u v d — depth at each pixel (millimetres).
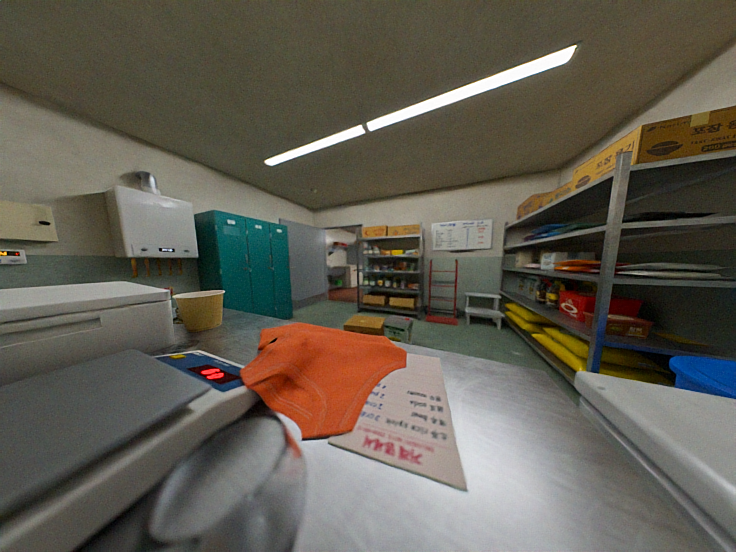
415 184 2287
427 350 382
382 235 2424
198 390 178
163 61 867
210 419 183
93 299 312
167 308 396
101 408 157
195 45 804
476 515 135
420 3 675
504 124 1280
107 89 1007
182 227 1464
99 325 322
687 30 759
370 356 347
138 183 1407
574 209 1369
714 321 807
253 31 756
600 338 837
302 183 2242
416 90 1021
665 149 753
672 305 954
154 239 1323
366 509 138
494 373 303
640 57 859
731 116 682
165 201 1369
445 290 2519
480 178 2126
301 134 1373
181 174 1637
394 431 199
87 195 1207
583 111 1171
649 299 1059
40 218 1027
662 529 127
